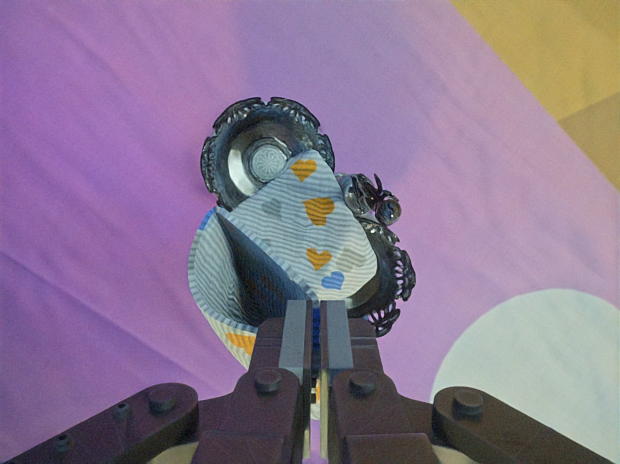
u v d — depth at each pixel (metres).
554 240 0.316
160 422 0.087
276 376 0.098
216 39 0.284
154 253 0.295
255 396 0.095
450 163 0.304
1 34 0.274
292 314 0.130
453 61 0.298
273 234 0.247
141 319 0.299
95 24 0.278
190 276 0.151
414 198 0.305
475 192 0.308
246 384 0.098
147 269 0.296
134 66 0.282
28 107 0.280
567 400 0.329
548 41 0.301
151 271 0.296
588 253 0.319
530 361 0.324
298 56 0.290
